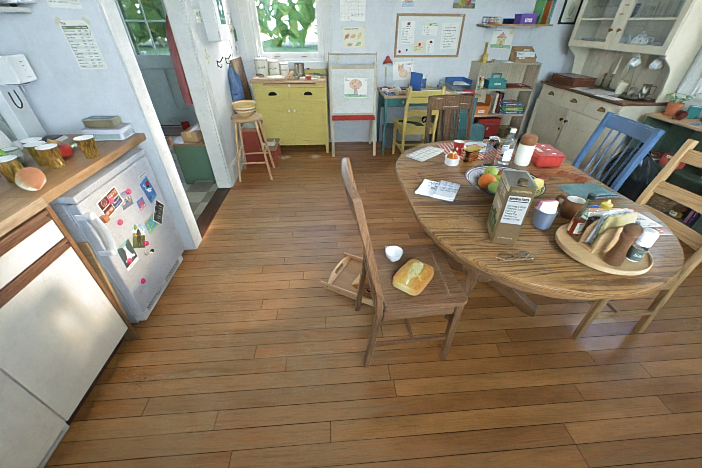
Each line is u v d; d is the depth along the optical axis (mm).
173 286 2004
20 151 1382
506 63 3706
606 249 1083
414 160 1881
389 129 4071
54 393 1174
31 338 1095
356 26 3615
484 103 4128
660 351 1625
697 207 1422
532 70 3896
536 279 1016
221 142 2936
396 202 2949
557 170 1766
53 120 1725
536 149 1848
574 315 1822
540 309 1859
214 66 2880
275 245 2375
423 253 1581
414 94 3203
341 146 4258
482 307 1870
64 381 1219
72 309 1268
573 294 980
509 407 1385
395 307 1286
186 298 1918
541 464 1207
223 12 2830
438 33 3710
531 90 3915
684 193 1475
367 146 4263
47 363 1151
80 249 1398
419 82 3509
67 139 1682
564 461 1216
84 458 1216
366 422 1330
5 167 1186
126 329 1585
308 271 2131
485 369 1536
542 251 1140
